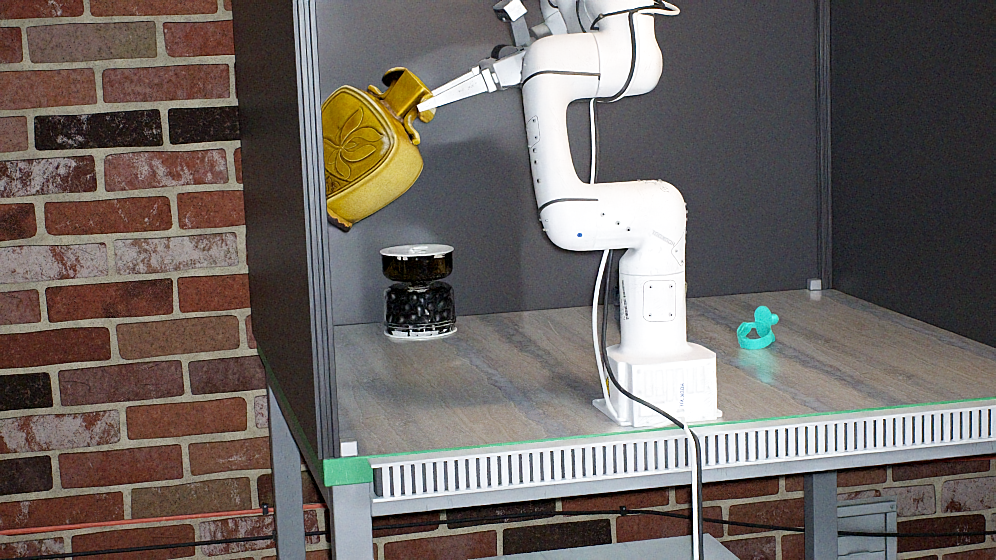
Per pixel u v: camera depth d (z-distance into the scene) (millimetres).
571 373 2389
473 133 2823
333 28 2749
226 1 2851
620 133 2878
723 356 2462
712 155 2920
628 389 2085
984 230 2453
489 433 2074
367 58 2767
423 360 2516
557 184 2076
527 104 2132
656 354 2106
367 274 2817
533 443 2031
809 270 2988
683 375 2079
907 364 2364
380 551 3050
